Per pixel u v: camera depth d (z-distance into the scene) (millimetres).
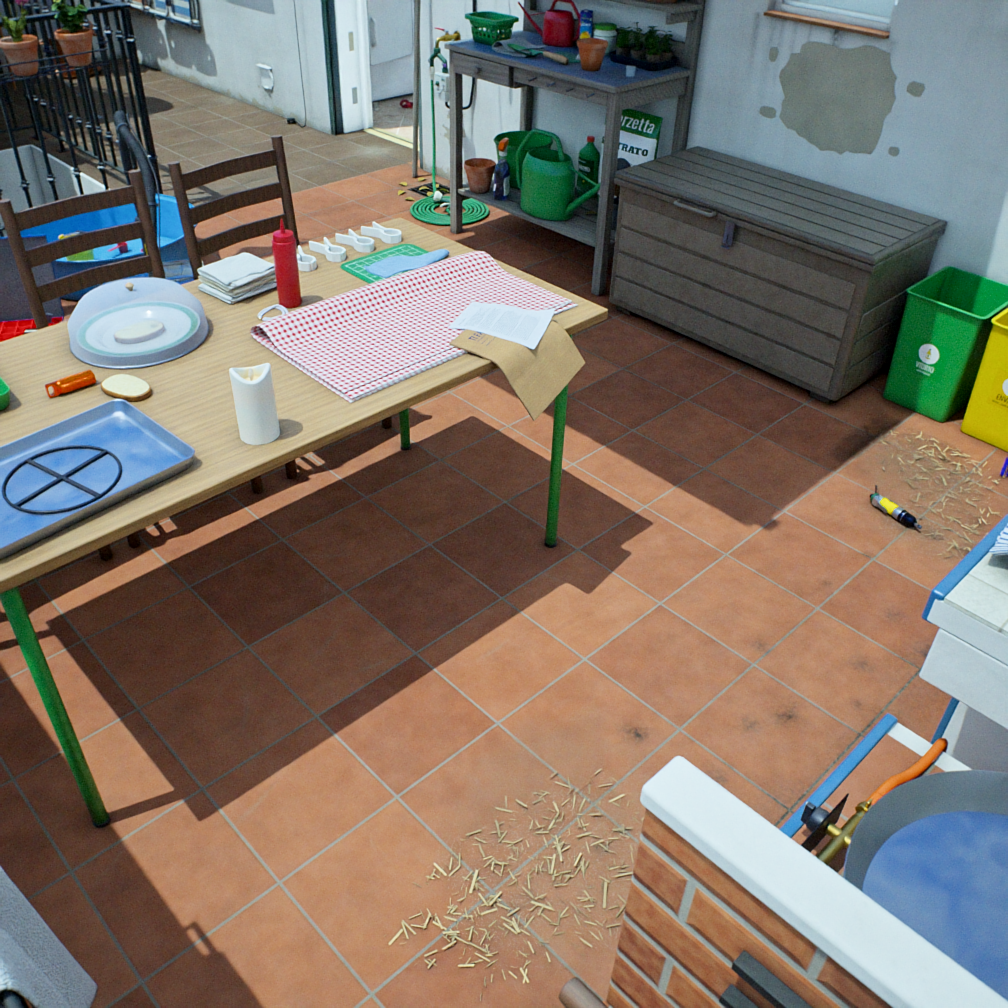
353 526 2757
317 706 2219
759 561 2666
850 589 2579
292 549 2669
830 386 3294
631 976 944
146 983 1692
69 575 2563
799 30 3407
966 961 978
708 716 2217
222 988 1689
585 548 2698
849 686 2298
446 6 4653
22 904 1092
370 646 2377
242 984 1696
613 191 3771
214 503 2831
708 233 3401
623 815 1999
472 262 2380
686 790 773
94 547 1556
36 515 1585
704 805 761
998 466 3068
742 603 2527
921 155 3274
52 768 2061
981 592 1245
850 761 1363
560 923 1804
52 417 1836
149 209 2647
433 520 2786
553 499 2593
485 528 2761
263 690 2255
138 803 1996
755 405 3340
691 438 3162
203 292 2294
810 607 2519
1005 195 3123
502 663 2340
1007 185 3105
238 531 2728
